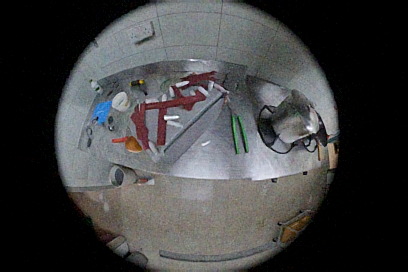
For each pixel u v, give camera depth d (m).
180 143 0.260
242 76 0.516
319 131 0.408
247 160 0.365
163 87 0.479
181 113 0.235
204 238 0.857
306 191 0.928
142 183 1.102
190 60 0.451
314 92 0.416
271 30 0.202
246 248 0.730
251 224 0.891
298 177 1.046
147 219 0.936
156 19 0.223
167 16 0.217
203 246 0.804
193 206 1.022
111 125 0.422
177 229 0.907
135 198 1.029
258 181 1.094
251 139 0.392
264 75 0.511
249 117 0.424
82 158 0.503
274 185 1.055
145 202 1.020
